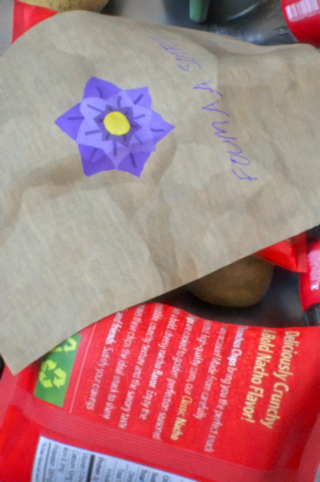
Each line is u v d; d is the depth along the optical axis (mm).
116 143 610
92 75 627
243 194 616
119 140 611
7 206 604
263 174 621
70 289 586
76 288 587
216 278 674
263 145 629
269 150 628
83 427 579
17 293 590
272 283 711
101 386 578
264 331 592
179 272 608
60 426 581
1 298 592
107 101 619
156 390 576
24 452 590
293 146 634
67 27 648
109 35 650
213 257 619
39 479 591
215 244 619
